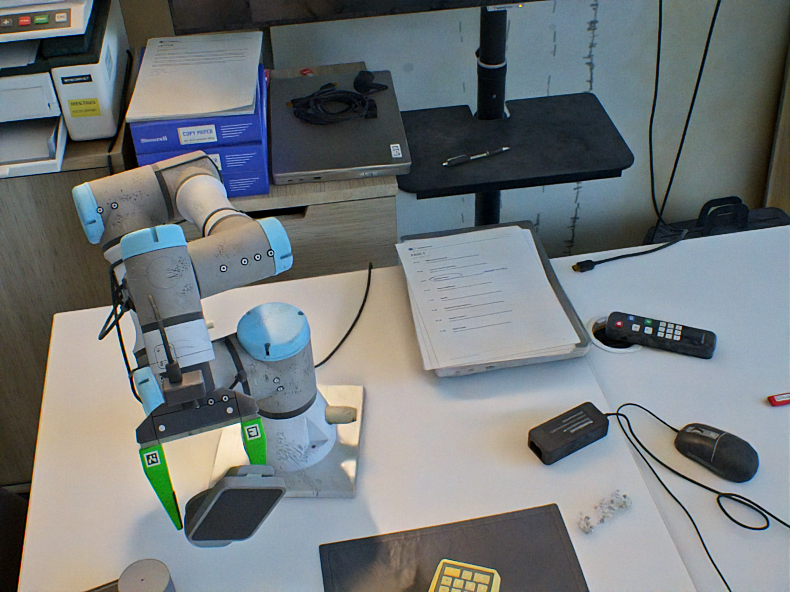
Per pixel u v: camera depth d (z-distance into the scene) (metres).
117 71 1.769
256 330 1.180
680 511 1.241
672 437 1.336
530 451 1.303
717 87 2.329
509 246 1.576
